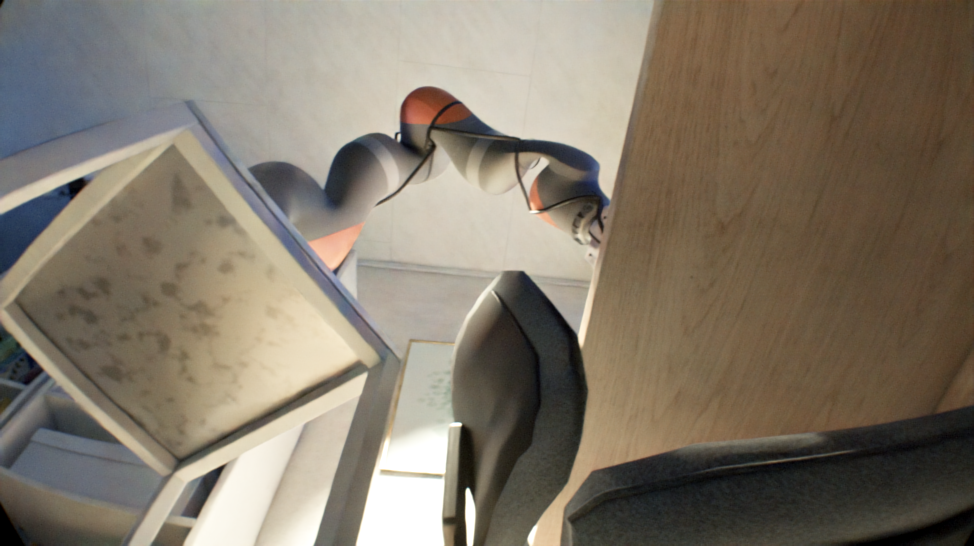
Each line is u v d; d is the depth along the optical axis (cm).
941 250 51.1
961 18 39.7
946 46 41.1
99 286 51.6
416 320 202.9
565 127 220.6
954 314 55.2
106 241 49.3
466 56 206.5
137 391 58.4
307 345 55.5
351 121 217.2
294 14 196.9
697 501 24.5
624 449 62.7
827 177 47.1
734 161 46.3
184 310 53.2
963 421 26.0
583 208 86.6
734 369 57.4
